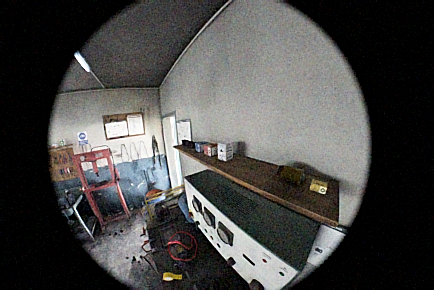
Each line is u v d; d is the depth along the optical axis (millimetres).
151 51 982
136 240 1492
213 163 568
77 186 1482
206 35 721
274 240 307
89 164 1622
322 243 299
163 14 544
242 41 499
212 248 813
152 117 2273
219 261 692
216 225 547
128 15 467
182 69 1164
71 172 1388
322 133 317
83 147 1527
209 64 767
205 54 781
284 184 330
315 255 314
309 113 344
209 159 631
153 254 727
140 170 2269
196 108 1038
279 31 337
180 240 894
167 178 2680
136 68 1273
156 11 503
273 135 490
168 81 1652
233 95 646
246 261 378
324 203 210
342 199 265
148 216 1175
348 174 251
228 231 442
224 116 746
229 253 487
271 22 345
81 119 1445
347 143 249
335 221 152
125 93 1861
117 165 1965
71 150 1378
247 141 625
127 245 1362
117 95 1778
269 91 462
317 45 249
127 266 1027
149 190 2438
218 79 723
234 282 522
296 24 273
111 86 1640
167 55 1121
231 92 654
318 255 302
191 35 830
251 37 450
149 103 2184
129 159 2104
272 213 433
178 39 866
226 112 723
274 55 394
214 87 774
